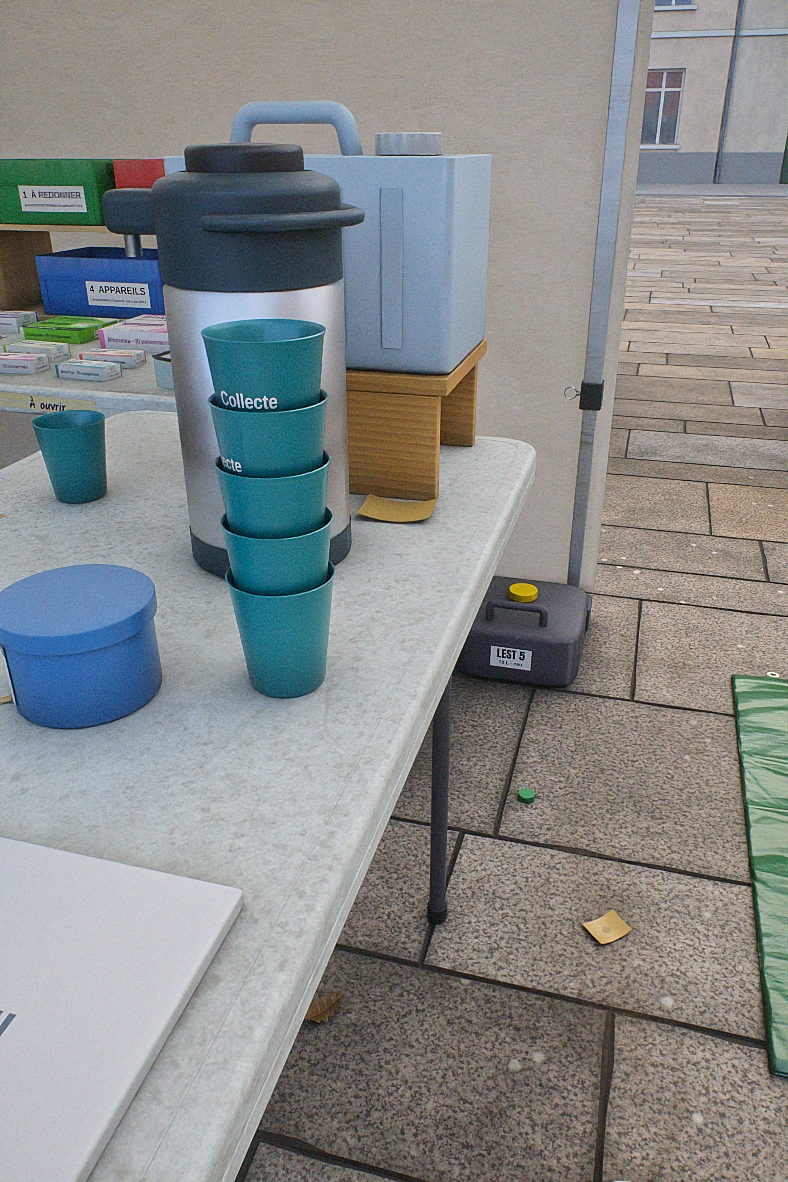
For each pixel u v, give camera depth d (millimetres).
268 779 542
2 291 1954
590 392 1974
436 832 1304
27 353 1579
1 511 937
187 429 746
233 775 545
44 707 581
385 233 855
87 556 834
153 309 1858
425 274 864
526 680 1979
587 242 1901
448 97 1879
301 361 516
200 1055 378
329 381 736
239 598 584
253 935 435
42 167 1789
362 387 921
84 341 1722
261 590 576
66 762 557
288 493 544
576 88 1789
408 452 940
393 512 930
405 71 1883
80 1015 382
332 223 667
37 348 1566
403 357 905
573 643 1929
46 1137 335
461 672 2038
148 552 842
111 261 1839
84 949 413
